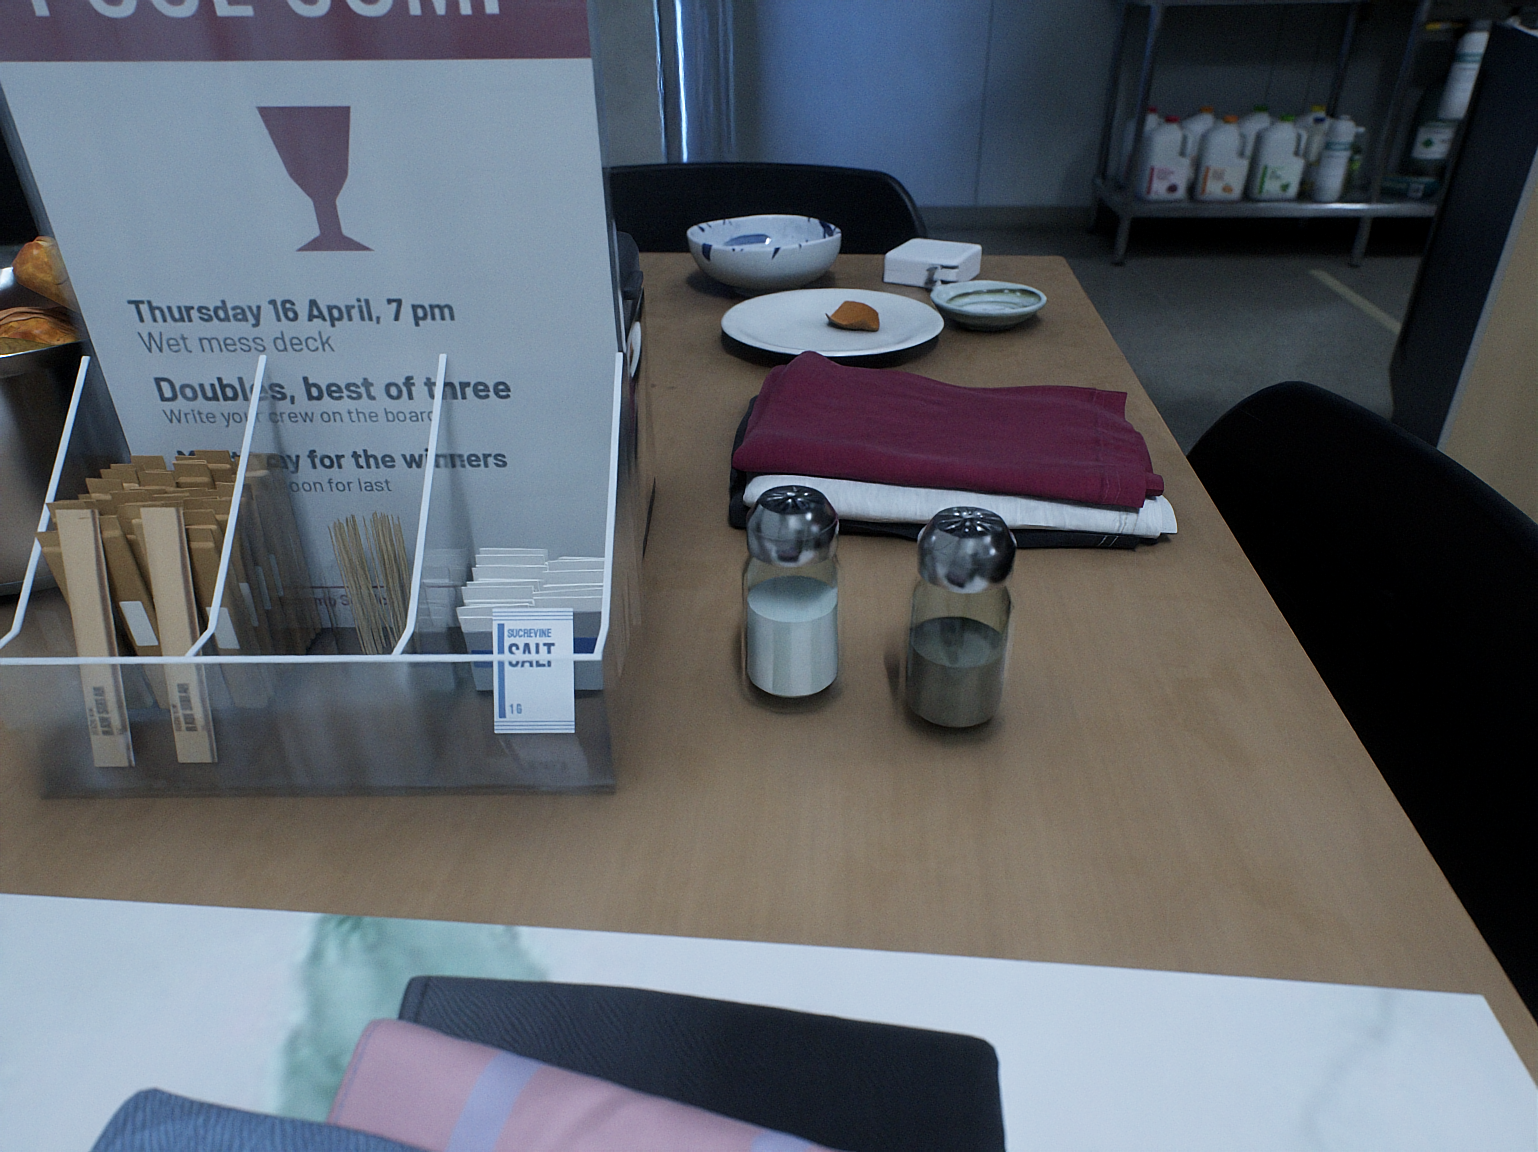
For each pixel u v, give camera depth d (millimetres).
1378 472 537
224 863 365
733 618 497
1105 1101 285
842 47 4208
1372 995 313
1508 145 1713
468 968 325
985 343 850
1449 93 3630
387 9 362
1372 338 3158
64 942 336
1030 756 408
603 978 321
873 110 4313
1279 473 611
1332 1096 285
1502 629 435
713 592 518
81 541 387
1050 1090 287
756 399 721
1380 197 3872
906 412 637
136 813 388
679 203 1286
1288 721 425
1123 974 320
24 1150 278
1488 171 1831
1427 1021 305
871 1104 269
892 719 429
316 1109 286
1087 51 4142
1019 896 347
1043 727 423
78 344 453
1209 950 328
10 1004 317
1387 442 532
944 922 338
